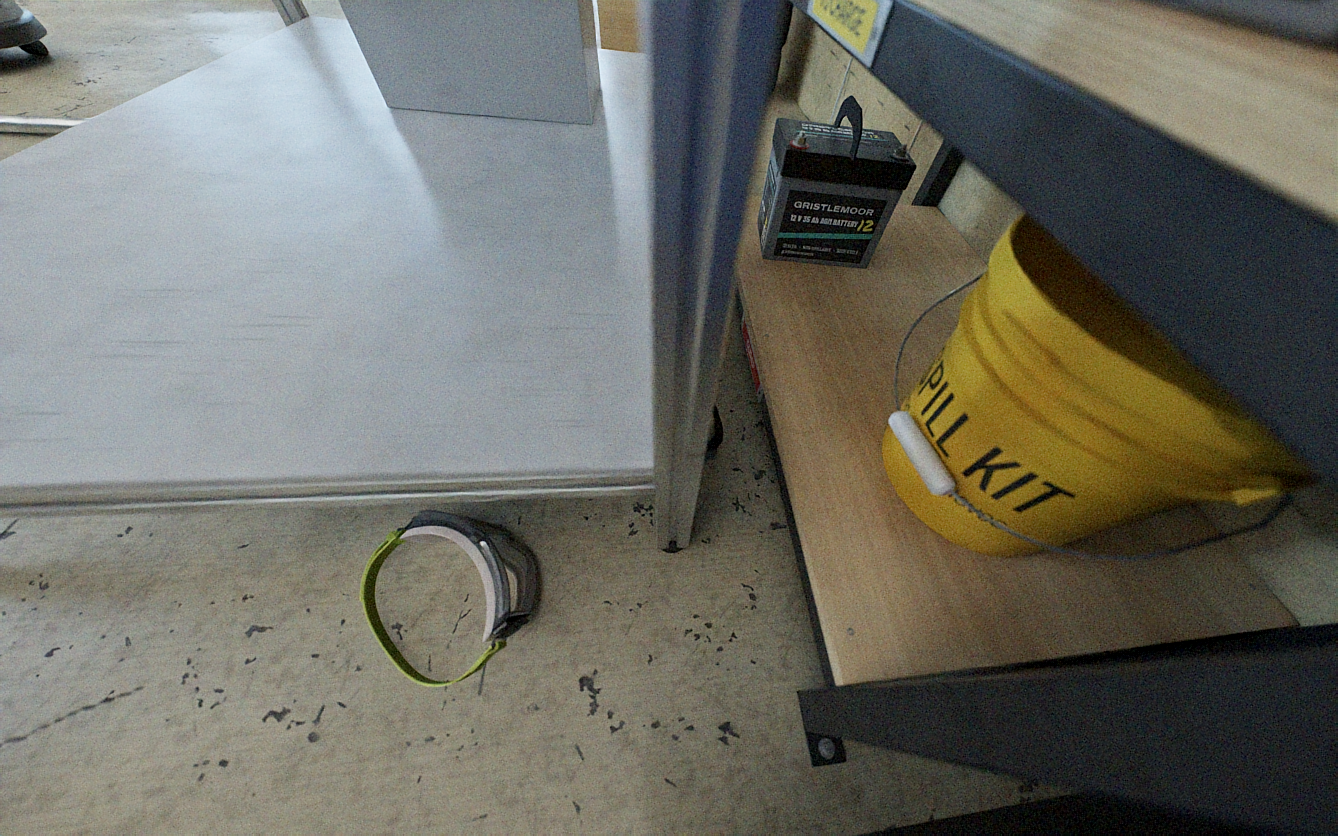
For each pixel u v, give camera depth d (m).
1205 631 0.383
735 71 0.120
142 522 0.469
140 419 0.296
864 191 0.586
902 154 0.558
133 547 0.453
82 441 0.282
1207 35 0.106
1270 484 0.230
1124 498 0.275
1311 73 0.089
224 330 0.352
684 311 0.203
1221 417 0.199
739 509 0.558
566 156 0.620
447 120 0.650
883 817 0.386
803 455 0.452
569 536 0.512
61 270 0.373
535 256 0.463
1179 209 0.114
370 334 0.367
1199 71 0.106
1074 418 0.249
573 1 0.575
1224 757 0.106
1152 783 0.122
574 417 0.338
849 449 0.464
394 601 0.449
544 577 0.480
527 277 0.439
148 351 0.331
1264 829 0.100
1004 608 0.375
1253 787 0.101
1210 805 0.109
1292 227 0.094
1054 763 0.152
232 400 0.313
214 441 0.292
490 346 0.374
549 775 0.378
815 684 0.445
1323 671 0.090
